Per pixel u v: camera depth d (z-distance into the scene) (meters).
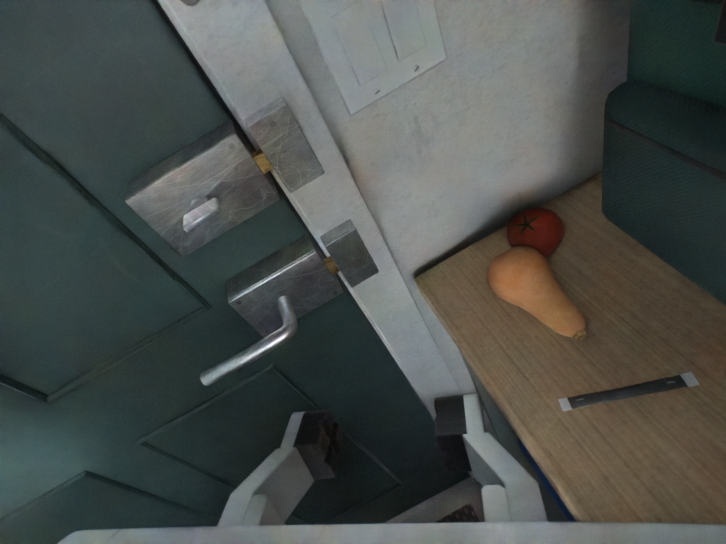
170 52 0.349
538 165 0.549
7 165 0.364
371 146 0.458
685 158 0.312
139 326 0.512
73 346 0.500
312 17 0.359
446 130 0.474
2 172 0.366
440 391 0.799
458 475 1.155
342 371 0.695
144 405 0.600
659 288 0.426
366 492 1.032
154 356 0.549
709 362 0.368
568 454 0.366
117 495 0.714
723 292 0.344
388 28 0.380
